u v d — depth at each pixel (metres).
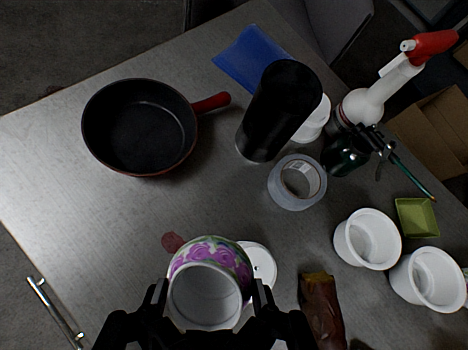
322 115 0.633
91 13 1.740
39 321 1.223
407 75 0.527
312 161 0.630
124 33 1.747
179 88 0.668
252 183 0.632
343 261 0.620
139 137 0.605
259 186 0.633
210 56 0.715
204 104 0.613
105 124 0.598
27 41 1.598
